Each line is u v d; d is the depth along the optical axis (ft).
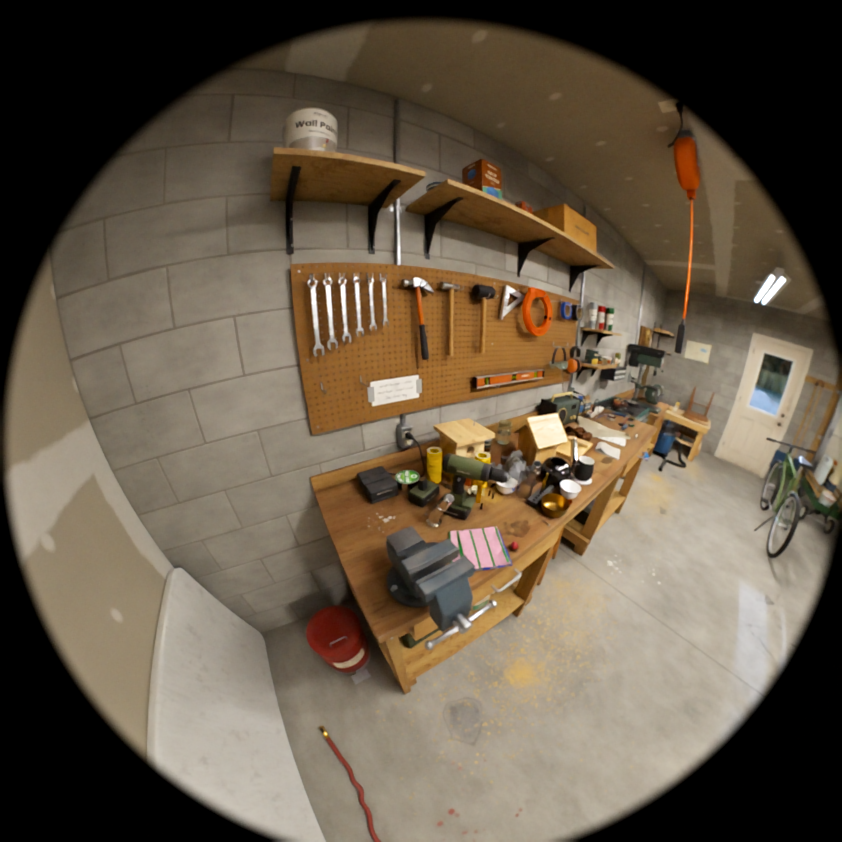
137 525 2.020
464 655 3.692
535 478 3.385
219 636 2.499
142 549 1.971
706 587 3.783
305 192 1.787
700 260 4.777
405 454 3.982
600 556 5.381
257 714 2.073
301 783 1.618
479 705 2.874
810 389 4.429
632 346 7.614
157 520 2.256
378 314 2.913
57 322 0.963
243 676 2.402
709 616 3.155
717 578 3.869
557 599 4.535
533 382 5.057
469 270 3.389
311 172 1.466
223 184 1.456
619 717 2.213
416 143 2.159
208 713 1.418
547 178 3.324
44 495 0.804
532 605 4.494
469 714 2.754
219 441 2.497
